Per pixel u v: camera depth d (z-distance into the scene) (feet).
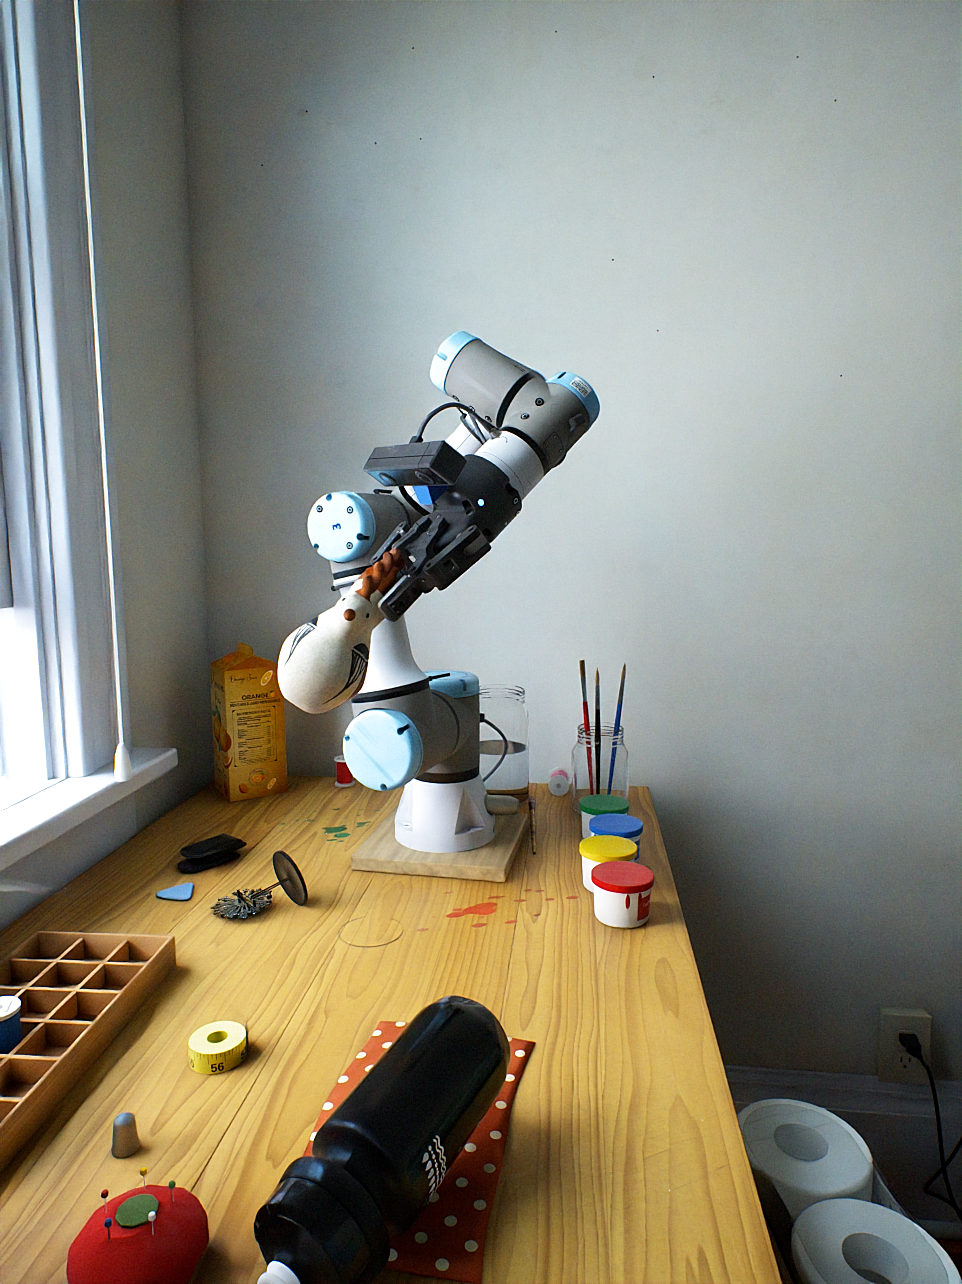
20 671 3.246
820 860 4.357
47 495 3.196
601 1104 1.955
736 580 4.226
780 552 4.183
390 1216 1.506
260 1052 2.154
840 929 4.391
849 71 3.873
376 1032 2.228
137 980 2.336
